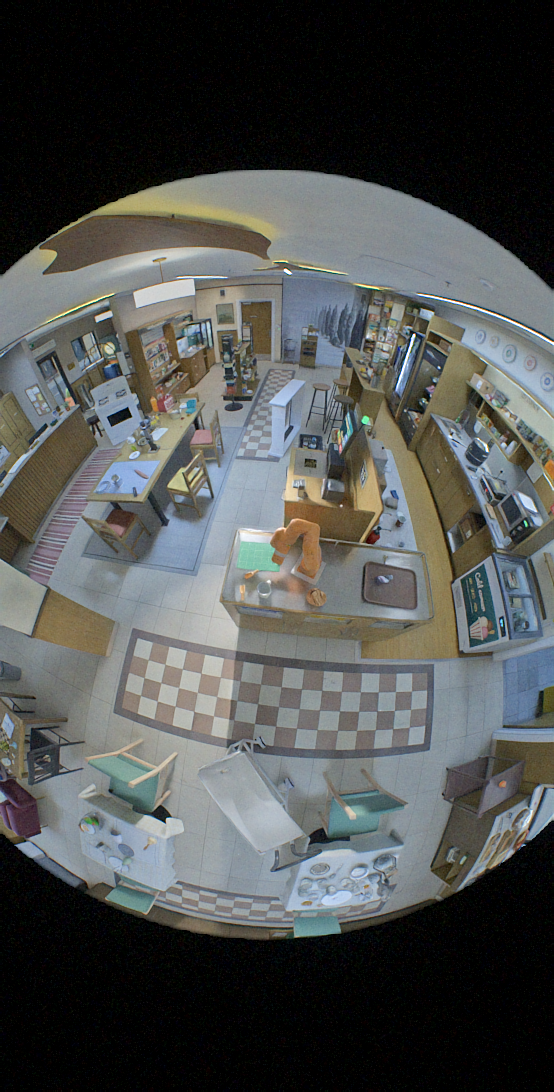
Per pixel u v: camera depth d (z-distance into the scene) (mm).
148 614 2455
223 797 980
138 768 1242
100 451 3995
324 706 2021
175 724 1905
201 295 4226
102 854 583
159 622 2416
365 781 1598
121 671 2127
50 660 2083
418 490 3417
